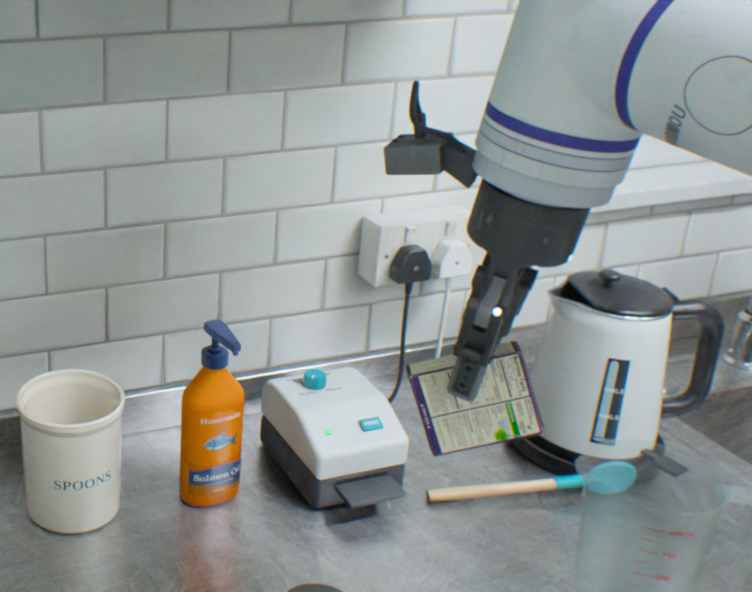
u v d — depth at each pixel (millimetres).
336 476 1046
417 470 1133
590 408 1088
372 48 1121
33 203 1067
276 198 1157
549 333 1124
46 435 984
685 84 513
